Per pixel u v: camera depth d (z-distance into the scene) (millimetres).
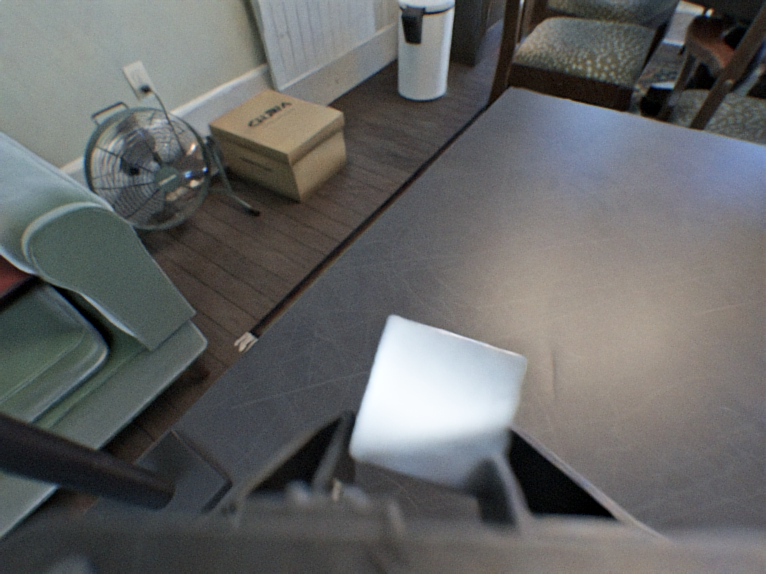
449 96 2007
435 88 1938
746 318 303
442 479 82
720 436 249
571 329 304
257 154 1446
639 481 235
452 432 84
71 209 558
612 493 232
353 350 301
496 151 462
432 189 422
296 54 1707
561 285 331
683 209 384
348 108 1977
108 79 1225
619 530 73
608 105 1126
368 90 2093
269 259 1331
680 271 335
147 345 769
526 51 1180
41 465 147
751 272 331
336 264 359
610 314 311
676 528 219
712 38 793
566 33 1207
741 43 593
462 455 84
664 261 343
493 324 310
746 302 312
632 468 240
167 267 1330
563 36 1192
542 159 447
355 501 52
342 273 352
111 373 741
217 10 1405
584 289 328
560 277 337
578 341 297
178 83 1407
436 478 82
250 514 51
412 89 1940
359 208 1479
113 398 768
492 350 89
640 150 449
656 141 459
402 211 401
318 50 1801
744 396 264
